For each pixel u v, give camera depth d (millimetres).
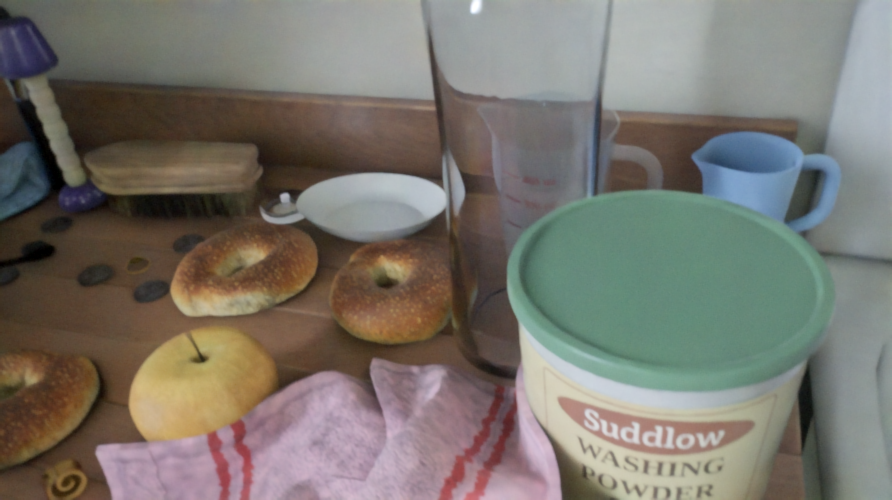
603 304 327
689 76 593
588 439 334
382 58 664
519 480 358
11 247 652
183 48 721
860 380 501
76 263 623
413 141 676
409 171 695
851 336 535
